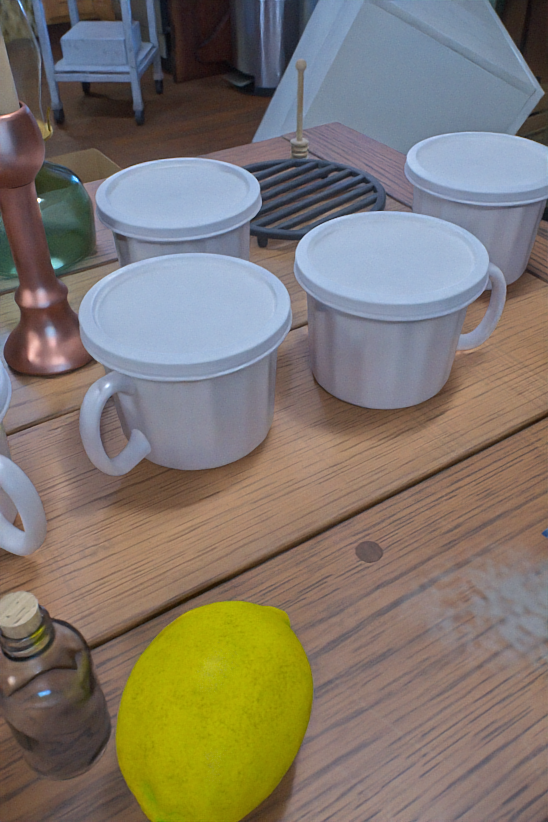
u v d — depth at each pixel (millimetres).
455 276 460
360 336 461
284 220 732
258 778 275
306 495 447
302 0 2927
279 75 3335
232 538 422
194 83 3581
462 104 1297
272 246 691
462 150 618
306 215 699
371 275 463
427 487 451
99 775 322
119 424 499
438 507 439
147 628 378
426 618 380
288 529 427
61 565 409
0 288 639
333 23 1537
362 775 320
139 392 418
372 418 500
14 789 318
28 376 543
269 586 397
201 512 438
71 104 3367
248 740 272
